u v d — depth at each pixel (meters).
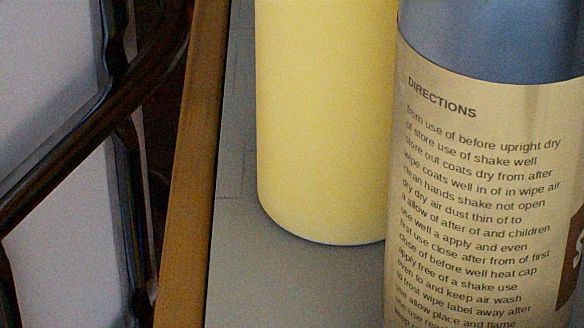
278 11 0.469
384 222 0.517
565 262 0.414
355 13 0.456
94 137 0.765
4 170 0.749
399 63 0.391
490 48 0.358
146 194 0.954
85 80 0.806
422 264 0.416
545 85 0.363
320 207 0.510
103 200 0.869
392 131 0.413
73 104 0.801
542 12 0.349
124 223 0.875
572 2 0.349
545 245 0.402
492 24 0.353
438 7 0.360
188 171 0.561
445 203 0.396
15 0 0.713
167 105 2.112
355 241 0.518
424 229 0.407
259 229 0.531
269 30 0.479
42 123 0.774
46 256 0.819
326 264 0.513
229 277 0.507
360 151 0.492
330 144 0.491
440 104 0.377
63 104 0.790
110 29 0.783
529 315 0.419
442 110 0.378
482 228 0.395
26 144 0.764
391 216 0.426
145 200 0.952
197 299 0.496
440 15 0.361
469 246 0.401
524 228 0.395
